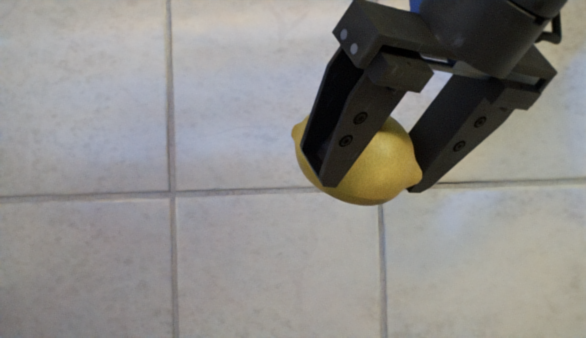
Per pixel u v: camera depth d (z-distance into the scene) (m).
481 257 0.716
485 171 0.716
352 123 0.527
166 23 0.777
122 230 0.781
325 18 0.745
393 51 0.509
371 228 0.735
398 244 0.731
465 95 0.579
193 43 0.769
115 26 0.785
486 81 0.569
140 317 0.777
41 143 0.798
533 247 0.708
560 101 0.705
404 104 0.731
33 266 0.799
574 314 0.701
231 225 0.760
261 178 0.755
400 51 0.514
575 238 0.701
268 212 0.754
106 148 0.785
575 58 0.703
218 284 0.762
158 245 0.774
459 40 0.516
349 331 0.738
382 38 0.489
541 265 0.707
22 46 0.803
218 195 0.765
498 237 0.714
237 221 0.759
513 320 0.711
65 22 0.795
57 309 0.793
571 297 0.702
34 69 0.801
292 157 0.750
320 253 0.744
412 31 0.510
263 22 0.756
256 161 0.756
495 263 0.714
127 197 0.783
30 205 0.800
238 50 0.761
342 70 0.530
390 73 0.501
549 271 0.705
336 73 0.530
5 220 0.805
